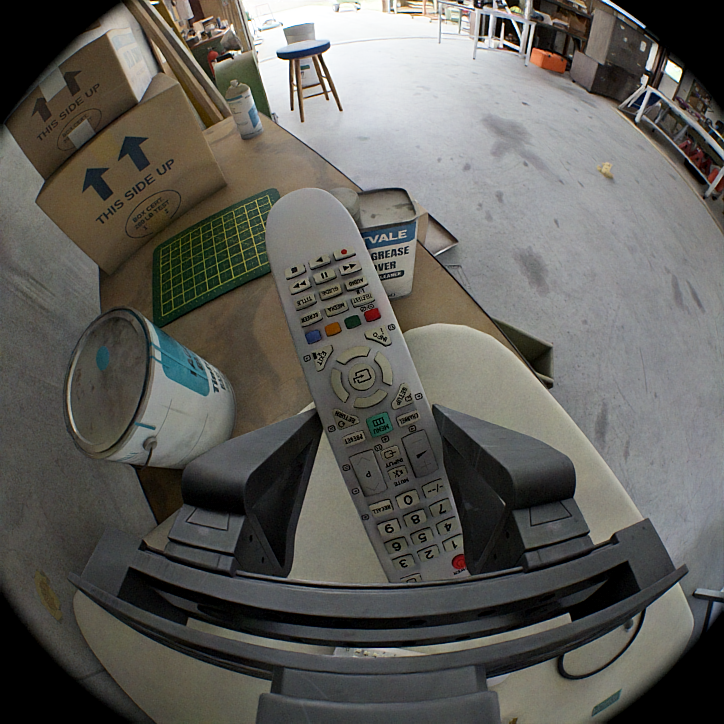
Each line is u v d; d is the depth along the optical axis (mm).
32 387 460
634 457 984
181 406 290
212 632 248
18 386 404
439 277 468
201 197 570
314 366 133
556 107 1984
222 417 378
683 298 1215
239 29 2162
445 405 337
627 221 1421
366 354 131
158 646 228
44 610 191
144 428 239
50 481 436
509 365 347
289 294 139
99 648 199
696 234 1406
